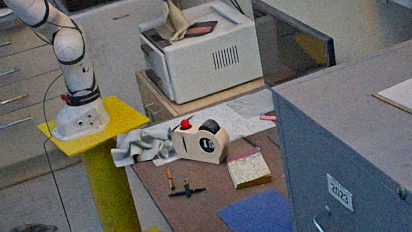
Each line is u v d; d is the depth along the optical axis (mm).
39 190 3942
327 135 1209
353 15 2305
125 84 3908
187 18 3134
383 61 1396
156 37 2981
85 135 2750
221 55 2855
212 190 2230
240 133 2510
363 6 2229
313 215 1389
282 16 2225
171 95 2890
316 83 1365
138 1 3771
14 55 3726
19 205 3840
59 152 4073
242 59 2894
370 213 1149
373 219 1146
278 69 2384
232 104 2709
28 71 3781
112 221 2952
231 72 2897
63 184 3951
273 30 2319
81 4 3707
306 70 2177
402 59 1388
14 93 3795
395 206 1063
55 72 3835
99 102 2781
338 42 2459
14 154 3913
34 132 3910
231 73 2899
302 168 1364
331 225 1319
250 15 3147
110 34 3780
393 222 1085
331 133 1192
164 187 2297
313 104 1292
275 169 2270
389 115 1207
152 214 3532
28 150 3933
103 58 3812
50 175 4068
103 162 2835
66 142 2732
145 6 3794
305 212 1425
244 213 2084
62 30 2648
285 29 2227
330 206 1295
